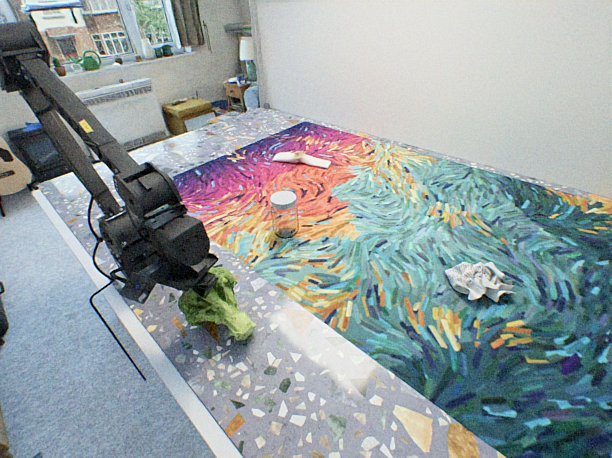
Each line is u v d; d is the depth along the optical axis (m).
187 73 3.767
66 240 0.994
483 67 1.087
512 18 0.976
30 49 0.564
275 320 0.711
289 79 1.735
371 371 0.607
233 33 3.972
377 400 0.564
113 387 1.433
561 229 0.904
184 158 1.430
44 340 1.651
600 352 0.612
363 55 1.371
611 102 0.912
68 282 1.981
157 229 0.507
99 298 1.862
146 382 1.443
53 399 1.404
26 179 2.701
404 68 1.275
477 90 1.132
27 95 0.634
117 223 0.701
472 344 0.639
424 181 1.156
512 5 0.962
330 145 1.456
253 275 0.826
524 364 0.601
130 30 3.307
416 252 0.861
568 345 0.626
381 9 1.230
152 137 3.612
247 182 1.221
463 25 1.071
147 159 1.443
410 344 0.646
